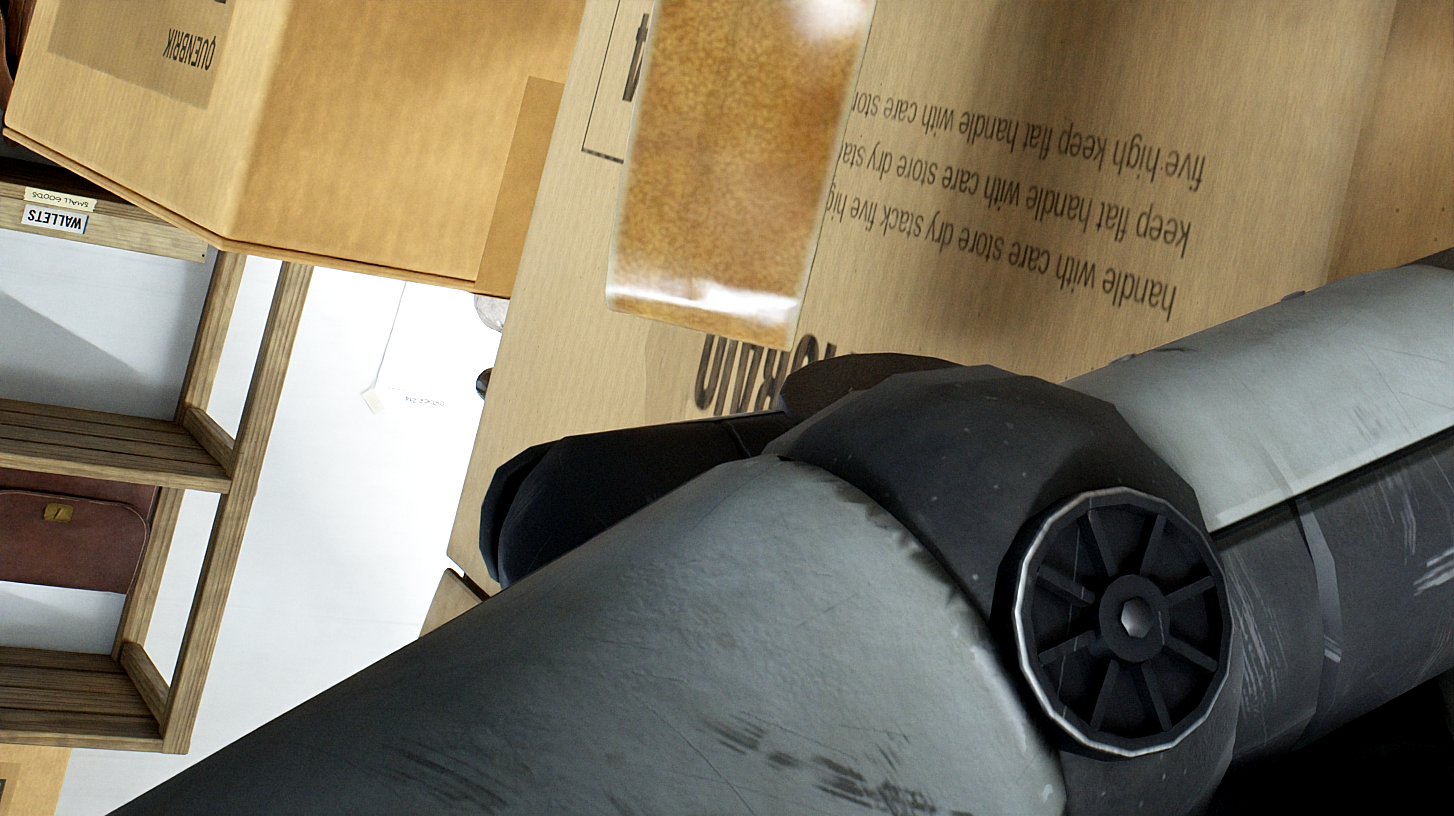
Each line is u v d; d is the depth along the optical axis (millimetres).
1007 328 452
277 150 741
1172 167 417
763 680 135
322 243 752
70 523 3277
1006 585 146
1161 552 153
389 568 3809
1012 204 462
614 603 140
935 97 500
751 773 130
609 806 125
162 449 3369
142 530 3322
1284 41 397
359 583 3784
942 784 137
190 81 792
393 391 3796
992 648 144
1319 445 169
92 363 3546
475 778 125
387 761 126
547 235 687
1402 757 179
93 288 3542
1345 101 378
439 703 131
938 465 152
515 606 142
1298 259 378
